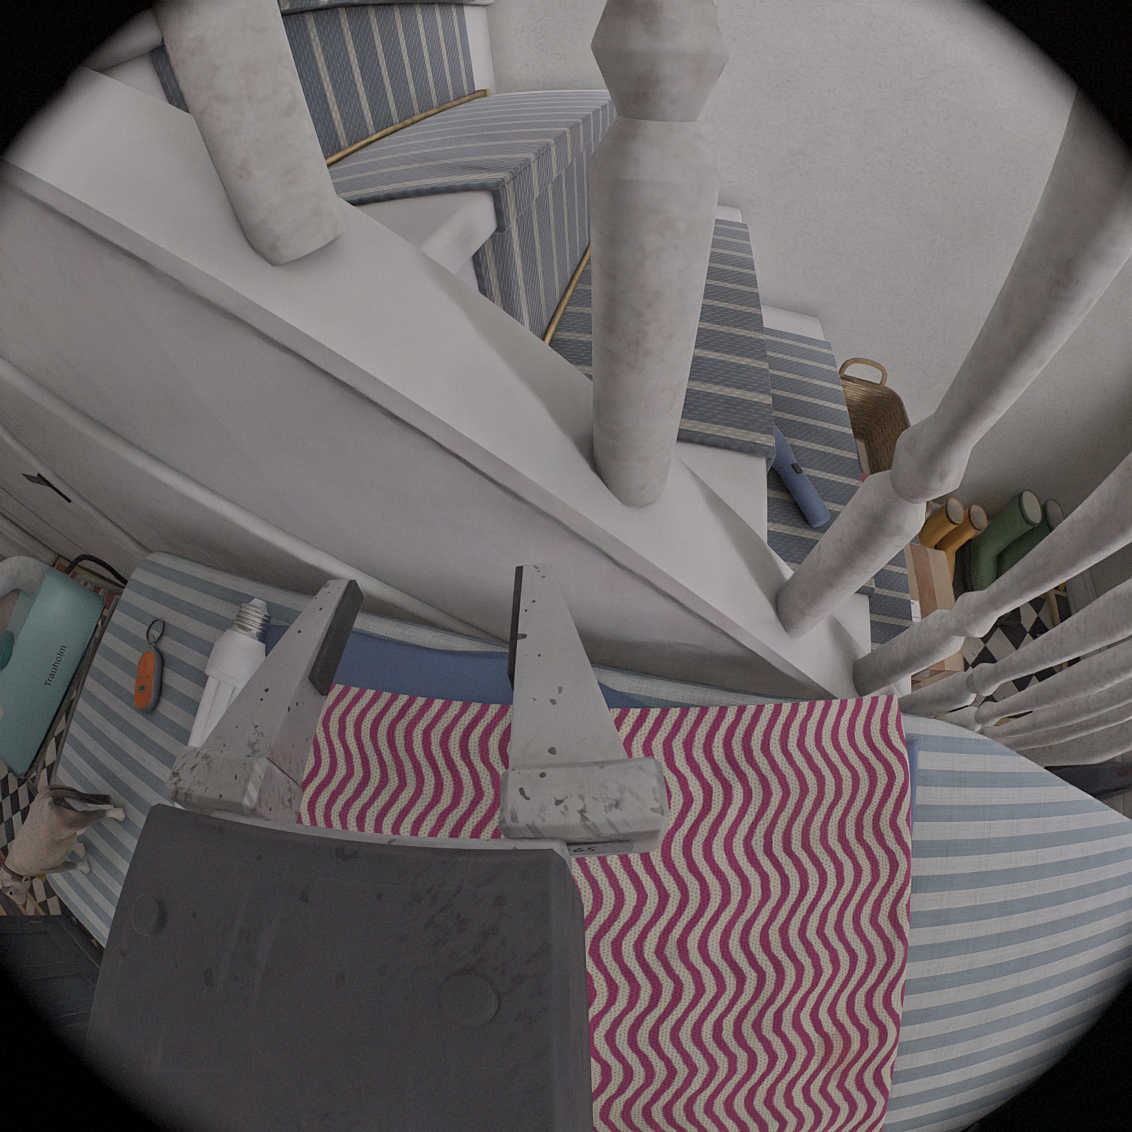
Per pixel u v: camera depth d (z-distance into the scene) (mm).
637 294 102
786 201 649
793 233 702
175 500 294
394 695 275
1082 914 148
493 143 288
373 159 307
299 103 73
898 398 801
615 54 54
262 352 137
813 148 540
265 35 50
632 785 63
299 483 221
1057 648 206
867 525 162
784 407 698
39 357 147
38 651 254
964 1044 128
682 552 203
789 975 181
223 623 305
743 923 201
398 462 185
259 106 65
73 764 243
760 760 246
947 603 812
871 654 313
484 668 283
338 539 277
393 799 244
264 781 66
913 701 374
